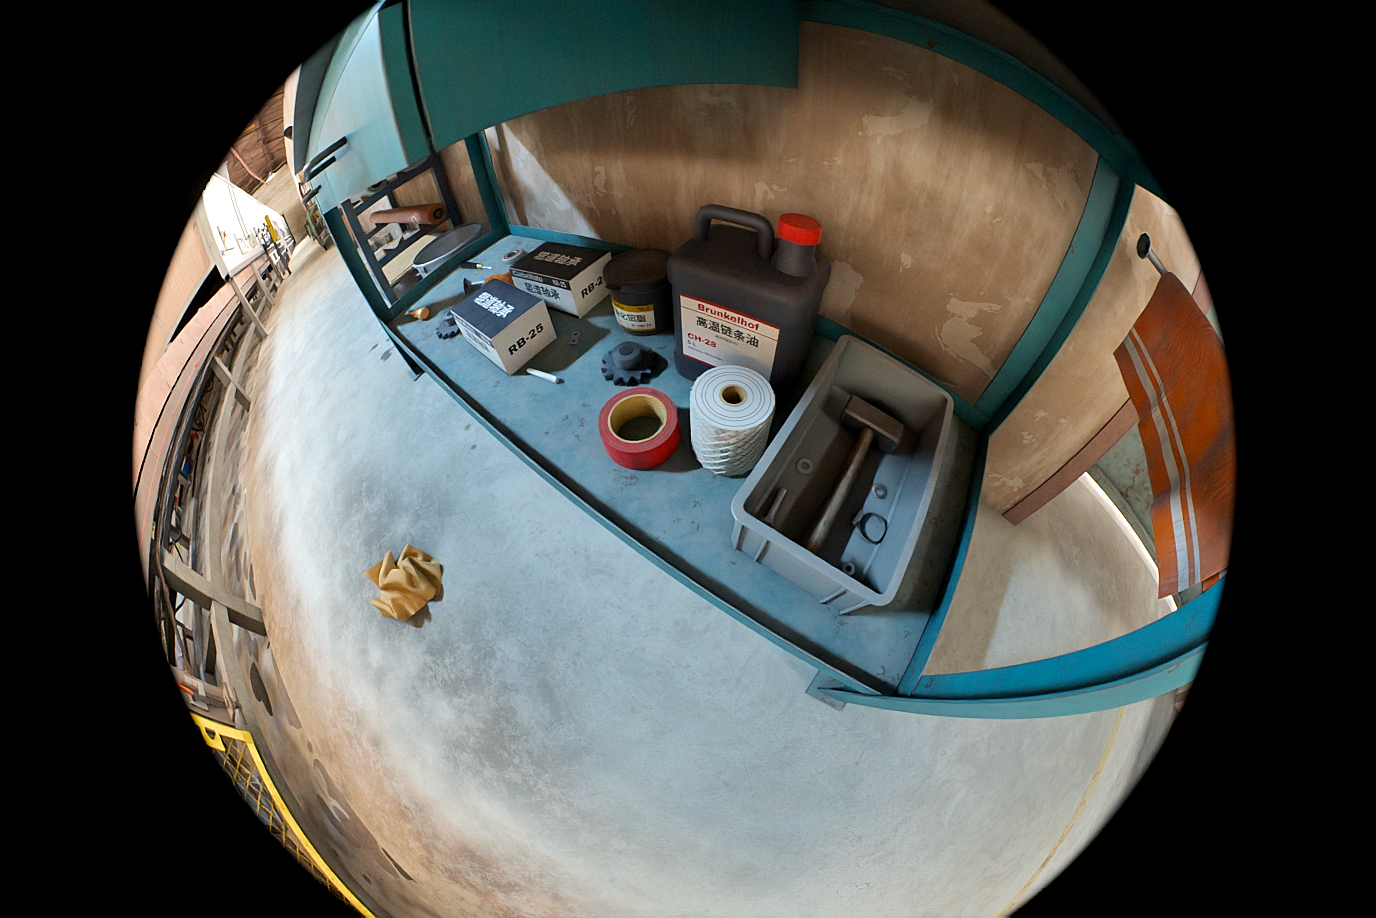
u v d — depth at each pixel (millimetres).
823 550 457
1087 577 539
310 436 887
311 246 4194
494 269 854
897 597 421
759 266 402
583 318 700
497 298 612
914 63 174
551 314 715
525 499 742
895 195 390
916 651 380
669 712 538
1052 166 151
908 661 377
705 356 533
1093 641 438
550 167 716
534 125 601
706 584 448
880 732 484
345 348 1134
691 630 611
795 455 527
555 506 732
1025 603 555
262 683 424
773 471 463
